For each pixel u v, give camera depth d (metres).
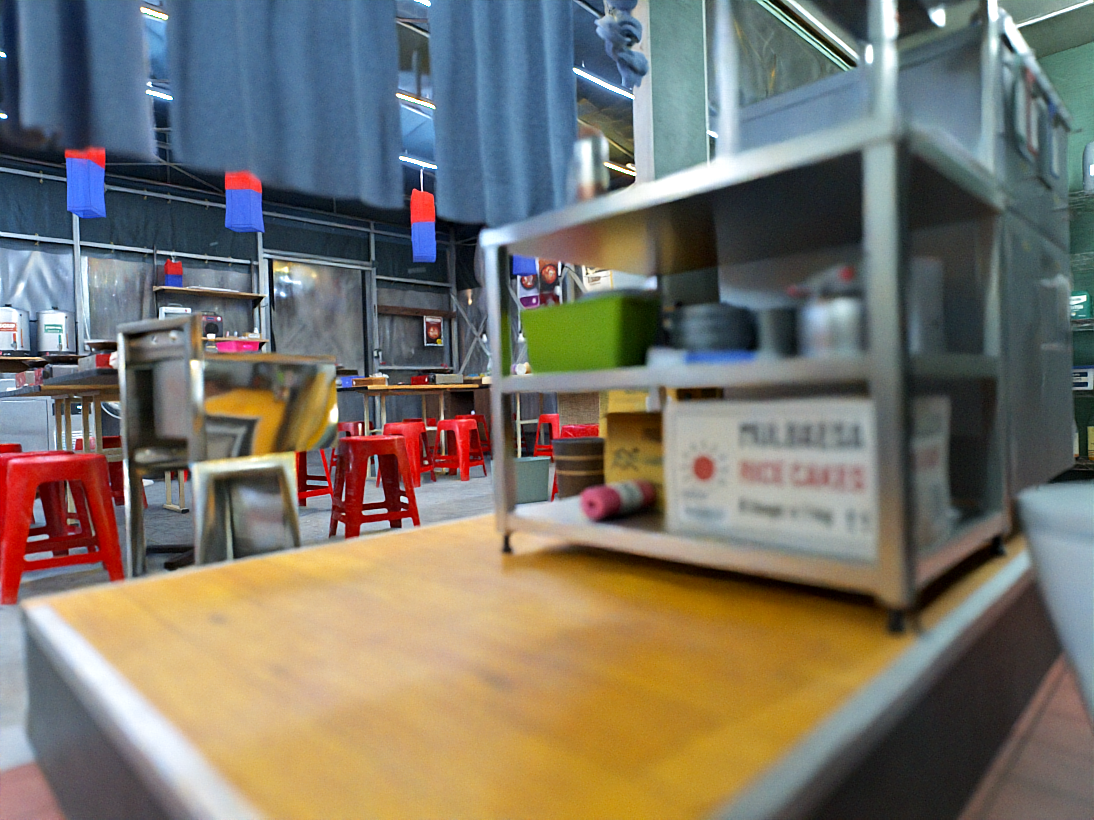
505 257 1.570
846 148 0.993
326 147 1.606
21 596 2.321
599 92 4.990
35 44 1.171
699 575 1.334
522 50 2.072
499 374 1.556
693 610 1.121
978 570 1.304
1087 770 1.081
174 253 6.102
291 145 1.537
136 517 2.054
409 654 0.967
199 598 1.287
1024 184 1.588
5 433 4.751
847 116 1.668
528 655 0.949
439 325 8.047
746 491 1.190
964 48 1.490
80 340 5.585
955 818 0.957
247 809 0.603
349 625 1.102
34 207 5.436
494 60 1.998
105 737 0.851
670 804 0.595
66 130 1.280
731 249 1.664
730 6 1.135
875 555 1.035
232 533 2.297
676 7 2.758
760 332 1.509
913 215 1.389
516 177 2.025
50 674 1.103
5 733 1.321
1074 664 0.949
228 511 2.287
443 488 4.802
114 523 2.445
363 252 7.513
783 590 1.216
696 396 2.240
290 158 1.535
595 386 1.359
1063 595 0.926
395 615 1.146
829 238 1.578
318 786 0.641
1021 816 0.972
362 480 2.966
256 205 4.625
